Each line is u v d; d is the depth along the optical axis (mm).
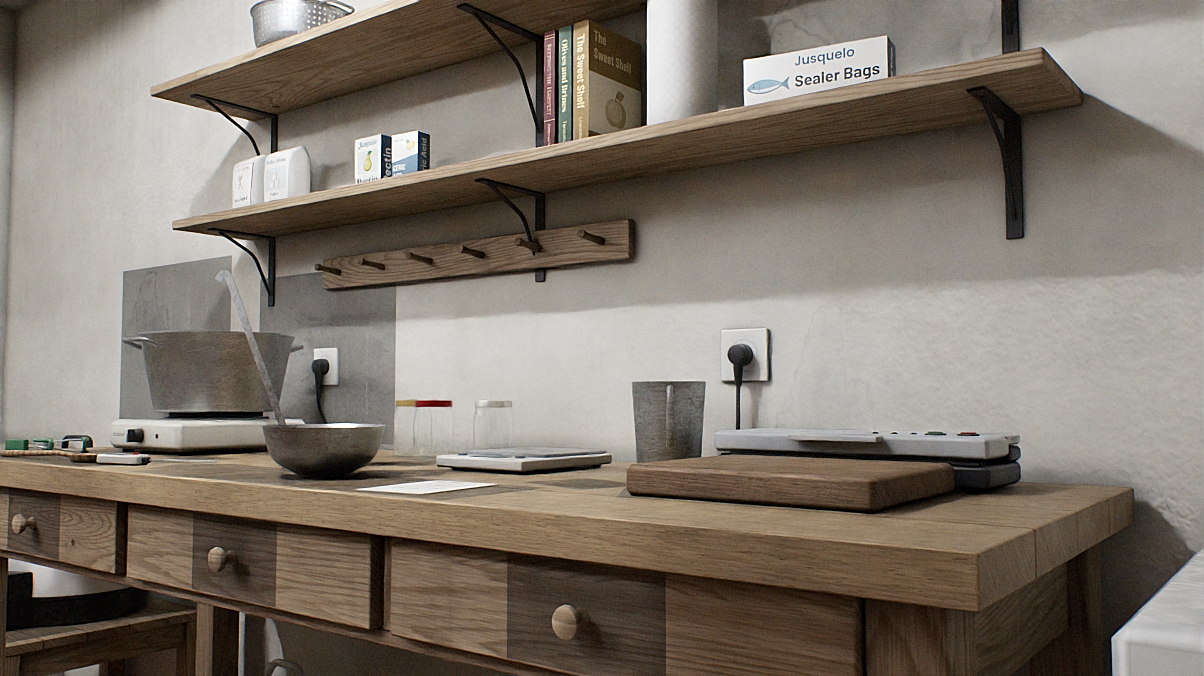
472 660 1089
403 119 2132
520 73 1847
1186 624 634
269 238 2390
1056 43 1334
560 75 1649
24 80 3294
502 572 1044
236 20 2541
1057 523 918
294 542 1262
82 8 3063
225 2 2576
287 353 2066
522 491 1186
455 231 2020
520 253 1882
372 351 2160
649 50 1533
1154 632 635
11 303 3279
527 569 1023
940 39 1430
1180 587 756
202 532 1390
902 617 794
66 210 3069
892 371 1452
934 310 1418
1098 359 1286
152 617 2381
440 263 2014
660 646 920
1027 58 1154
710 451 1633
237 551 1337
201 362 1920
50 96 3171
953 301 1402
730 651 875
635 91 1718
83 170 3012
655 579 926
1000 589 768
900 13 1468
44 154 3179
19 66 3322
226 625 2308
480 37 1887
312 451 1332
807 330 1537
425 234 2074
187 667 2422
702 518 926
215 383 1931
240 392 1955
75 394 2980
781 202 1574
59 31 3152
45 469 1636
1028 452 1333
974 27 1401
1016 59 1162
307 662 2250
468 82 2016
